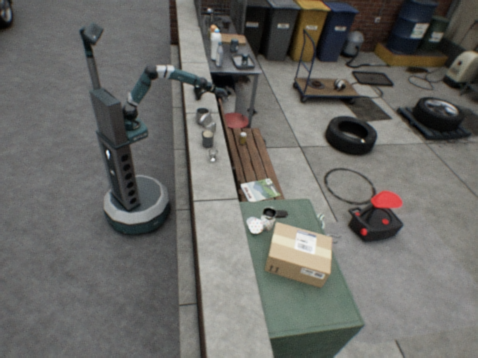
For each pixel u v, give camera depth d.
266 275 1.577
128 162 2.262
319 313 1.459
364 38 6.271
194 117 2.452
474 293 2.579
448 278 2.662
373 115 4.571
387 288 2.540
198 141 2.232
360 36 5.849
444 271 2.710
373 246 2.837
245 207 1.897
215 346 1.259
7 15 5.616
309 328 1.404
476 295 2.567
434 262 2.769
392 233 2.871
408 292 2.531
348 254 2.748
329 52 5.739
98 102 1.985
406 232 2.994
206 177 1.970
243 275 1.499
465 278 2.677
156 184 2.804
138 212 2.557
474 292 2.586
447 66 6.218
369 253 2.777
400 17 5.738
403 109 4.635
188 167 3.122
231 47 3.580
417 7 5.452
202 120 2.331
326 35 5.525
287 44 5.514
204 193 1.868
